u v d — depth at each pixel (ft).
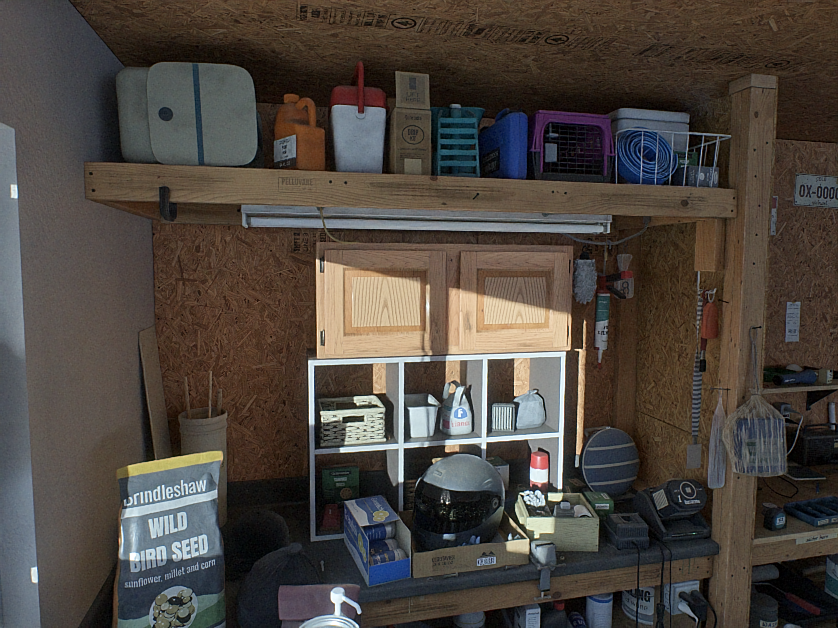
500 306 6.175
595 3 3.978
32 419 3.333
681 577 5.864
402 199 4.787
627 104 6.466
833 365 8.668
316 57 5.049
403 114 4.862
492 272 6.154
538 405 6.652
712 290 5.796
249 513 5.576
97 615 4.191
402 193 4.783
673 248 6.942
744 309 5.556
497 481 5.648
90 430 4.291
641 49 4.819
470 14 4.167
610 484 6.834
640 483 7.505
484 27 4.394
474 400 6.484
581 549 5.707
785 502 6.902
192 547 4.026
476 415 6.420
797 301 8.413
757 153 5.450
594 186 5.193
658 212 5.369
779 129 7.584
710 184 5.655
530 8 4.063
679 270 6.840
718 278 6.213
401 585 5.096
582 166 5.932
